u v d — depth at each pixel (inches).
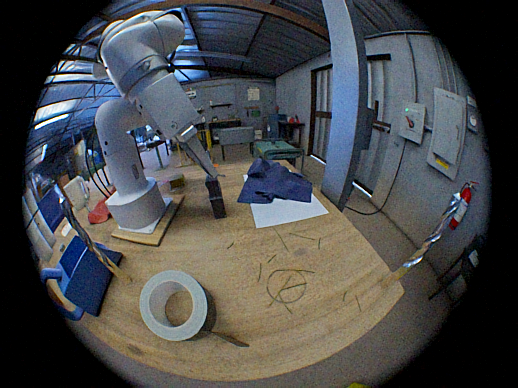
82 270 2.10
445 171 14.69
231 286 6.21
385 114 45.13
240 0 21.55
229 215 11.43
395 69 23.33
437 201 20.23
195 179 17.53
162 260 7.14
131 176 7.78
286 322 4.31
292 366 2.05
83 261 2.48
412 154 32.11
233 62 125.56
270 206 12.30
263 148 71.35
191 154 8.22
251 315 4.75
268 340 3.51
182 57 101.81
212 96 156.29
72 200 8.14
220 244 8.81
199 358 2.27
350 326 3.22
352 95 7.35
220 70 139.53
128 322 2.50
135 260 6.56
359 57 5.08
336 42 5.91
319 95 96.32
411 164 33.55
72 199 8.12
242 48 87.01
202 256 7.87
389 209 48.34
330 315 4.16
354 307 4.11
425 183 26.77
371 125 8.79
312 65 81.03
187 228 9.99
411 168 33.84
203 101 156.86
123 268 5.62
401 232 39.16
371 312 3.39
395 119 36.52
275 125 149.56
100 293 2.67
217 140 172.11
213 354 2.65
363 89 6.53
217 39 69.71
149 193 9.02
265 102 175.72
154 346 1.99
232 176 17.85
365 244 7.61
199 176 18.28
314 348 2.75
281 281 6.42
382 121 48.96
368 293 4.50
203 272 6.86
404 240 34.91
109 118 4.89
